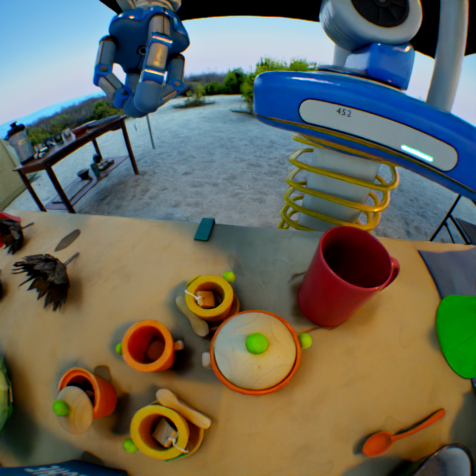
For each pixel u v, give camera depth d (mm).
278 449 109
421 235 1285
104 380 139
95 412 97
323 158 389
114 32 104
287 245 305
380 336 185
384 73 128
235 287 253
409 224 1393
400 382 137
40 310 200
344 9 100
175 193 1741
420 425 82
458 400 86
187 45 152
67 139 1213
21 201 1923
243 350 121
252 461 101
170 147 2723
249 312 159
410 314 198
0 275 232
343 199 378
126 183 1949
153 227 341
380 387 140
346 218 440
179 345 170
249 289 250
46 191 2040
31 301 208
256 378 111
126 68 161
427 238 1255
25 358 139
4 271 242
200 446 112
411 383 131
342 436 109
